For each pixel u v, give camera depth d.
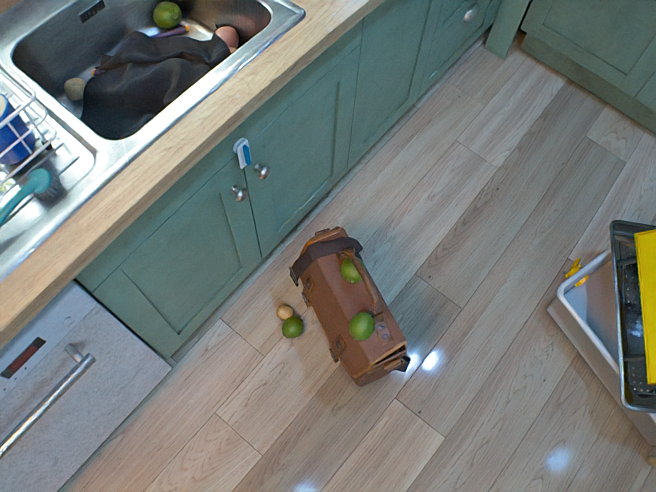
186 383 1.595
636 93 1.889
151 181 0.840
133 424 1.539
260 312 1.694
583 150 1.985
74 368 0.938
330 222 1.832
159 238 1.034
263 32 0.977
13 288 0.760
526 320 1.697
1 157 0.806
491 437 1.542
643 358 1.377
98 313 0.986
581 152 1.981
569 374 1.624
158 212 0.973
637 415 1.504
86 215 0.813
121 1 1.105
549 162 1.956
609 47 1.840
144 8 1.167
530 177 1.926
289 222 1.592
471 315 1.702
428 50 1.632
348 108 1.406
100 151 0.860
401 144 1.972
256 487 1.475
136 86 1.060
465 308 1.712
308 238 1.805
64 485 1.458
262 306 1.703
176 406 1.565
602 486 1.481
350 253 1.362
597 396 1.594
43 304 0.781
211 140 0.892
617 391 1.543
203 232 1.193
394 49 1.425
